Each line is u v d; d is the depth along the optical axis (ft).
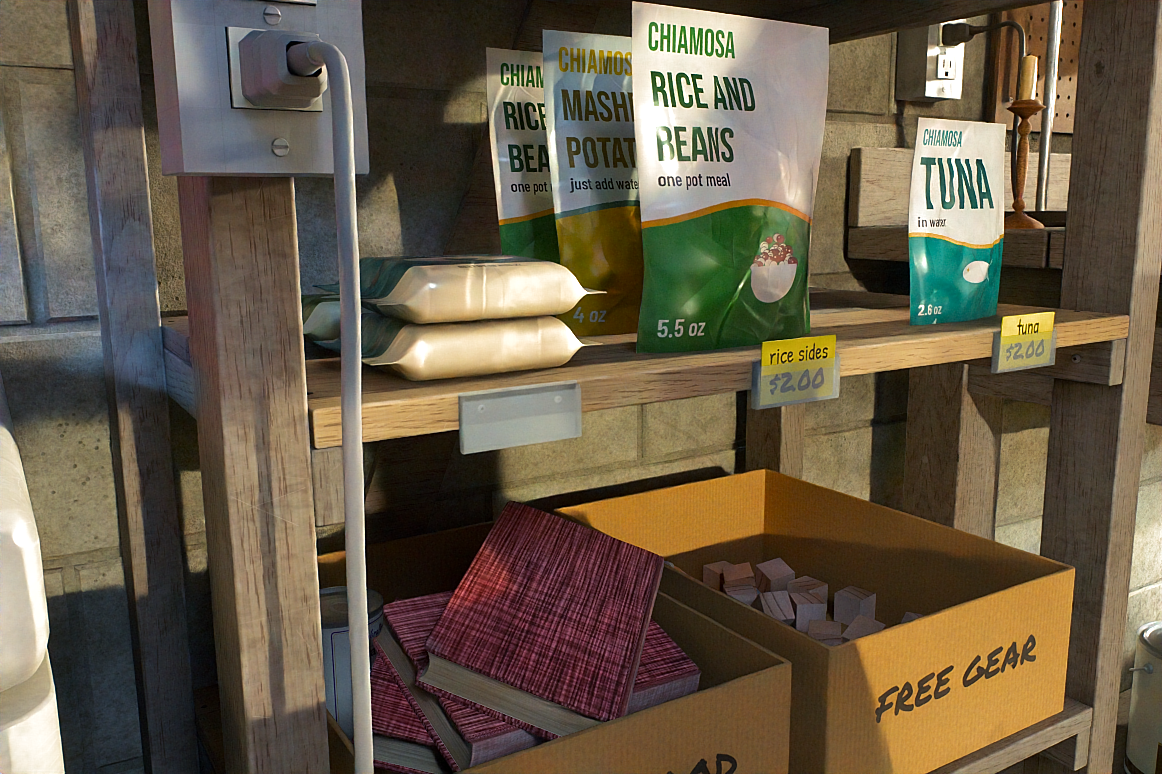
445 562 3.049
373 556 2.918
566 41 2.164
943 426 4.076
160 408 2.572
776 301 2.093
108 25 2.378
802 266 2.131
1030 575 2.795
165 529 2.624
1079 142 2.655
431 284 1.594
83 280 2.680
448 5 3.108
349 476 1.022
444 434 3.250
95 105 2.389
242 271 1.376
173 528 2.635
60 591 2.767
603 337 2.231
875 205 4.135
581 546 2.443
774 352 1.911
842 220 4.165
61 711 2.820
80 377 2.714
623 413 3.708
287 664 1.498
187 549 2.941
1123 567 2.753
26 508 0.953
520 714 1.982
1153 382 3.345
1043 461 5.210
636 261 2.236
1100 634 2.752
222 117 1.185
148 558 2.612
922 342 2.160
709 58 1.970
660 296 1.969
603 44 2.209
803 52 2.112
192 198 1.411
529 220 2.458
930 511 4.178
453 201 3.219
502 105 2.409
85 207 2.657
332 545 3.178
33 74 2.568
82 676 2.854
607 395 1.736
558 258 2.495
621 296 2.245
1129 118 2.536
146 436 2.564
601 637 2.148
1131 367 2.620
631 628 2.207
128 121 2.432
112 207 2.442
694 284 1.966
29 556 0.907
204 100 1.172
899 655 2.334
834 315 2.630
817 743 2.273
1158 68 2.478
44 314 2.658
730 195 1.975
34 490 2.697
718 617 2.542
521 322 1.727
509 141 2.425
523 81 2.437
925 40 4.052
